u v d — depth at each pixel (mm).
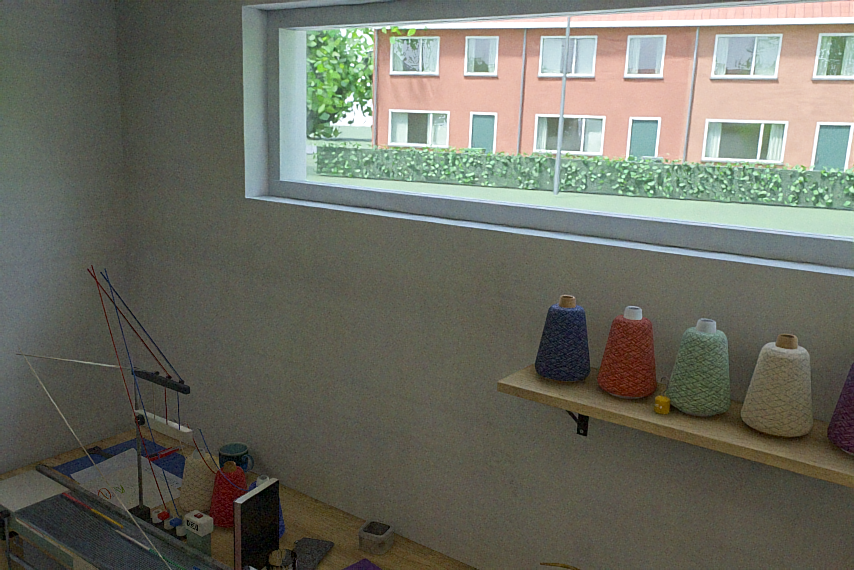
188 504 2104
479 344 1805
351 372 2067
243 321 2302
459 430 1879
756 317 1427
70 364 2496
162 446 2535
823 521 1414
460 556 1938
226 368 2384
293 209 2104
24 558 2474
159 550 1838
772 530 1470
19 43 2218
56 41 2303
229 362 2371
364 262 1980
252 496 1803
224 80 2189
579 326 1505
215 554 1930
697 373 1359
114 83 2472
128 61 2440
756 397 1302
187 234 2398
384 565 1908
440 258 1835
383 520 2080
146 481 2291
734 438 1289
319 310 2104
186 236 2402
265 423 2312
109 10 2423
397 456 2014
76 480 2284
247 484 2297
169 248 2463
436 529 1972
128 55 2435
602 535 1688
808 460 1215
